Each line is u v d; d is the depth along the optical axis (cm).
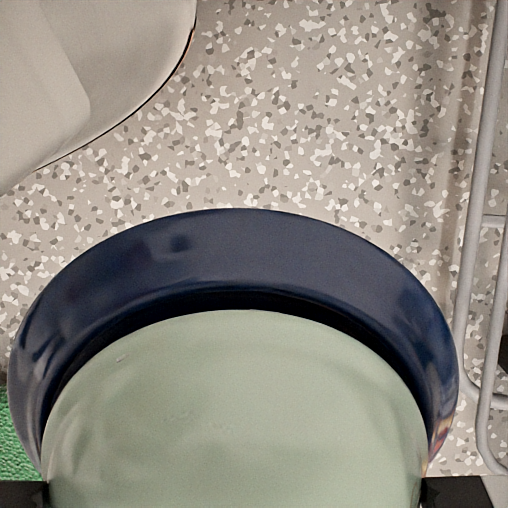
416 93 36.1
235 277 17.1
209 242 17.4
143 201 36.7
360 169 36.8
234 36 35.3
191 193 36.7
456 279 38.1
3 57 11.1
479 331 38.7
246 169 36.6
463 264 35.4
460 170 36.9
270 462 15.6
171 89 35.7
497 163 36.9
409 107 36.2
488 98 33.9
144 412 16.0
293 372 16.2
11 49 11.3
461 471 40.2
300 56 35.6
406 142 36.6
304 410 15.9
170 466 15.7
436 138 36.6
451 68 35.9
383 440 16.6
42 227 36.8
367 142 36.5
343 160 36.6
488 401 31.2
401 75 35.9
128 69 22.8
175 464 15.6
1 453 37.4
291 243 17.5
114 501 16.0
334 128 36.3
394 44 35.6
